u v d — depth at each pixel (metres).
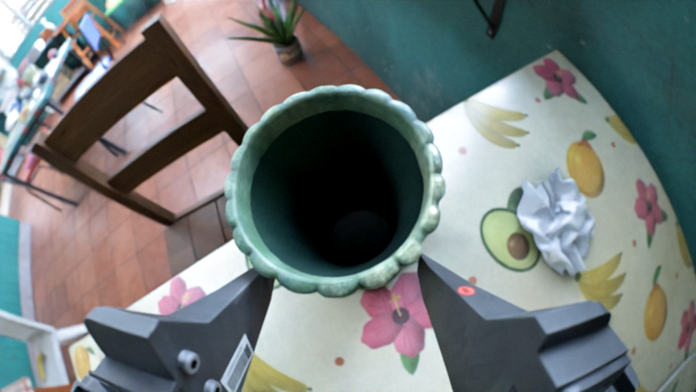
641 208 0.192
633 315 0.160
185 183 1.275
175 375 0.051
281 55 1.304
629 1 0.128
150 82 0.345
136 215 1.296
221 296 0.085
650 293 0.158
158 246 1.198
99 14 1.891
